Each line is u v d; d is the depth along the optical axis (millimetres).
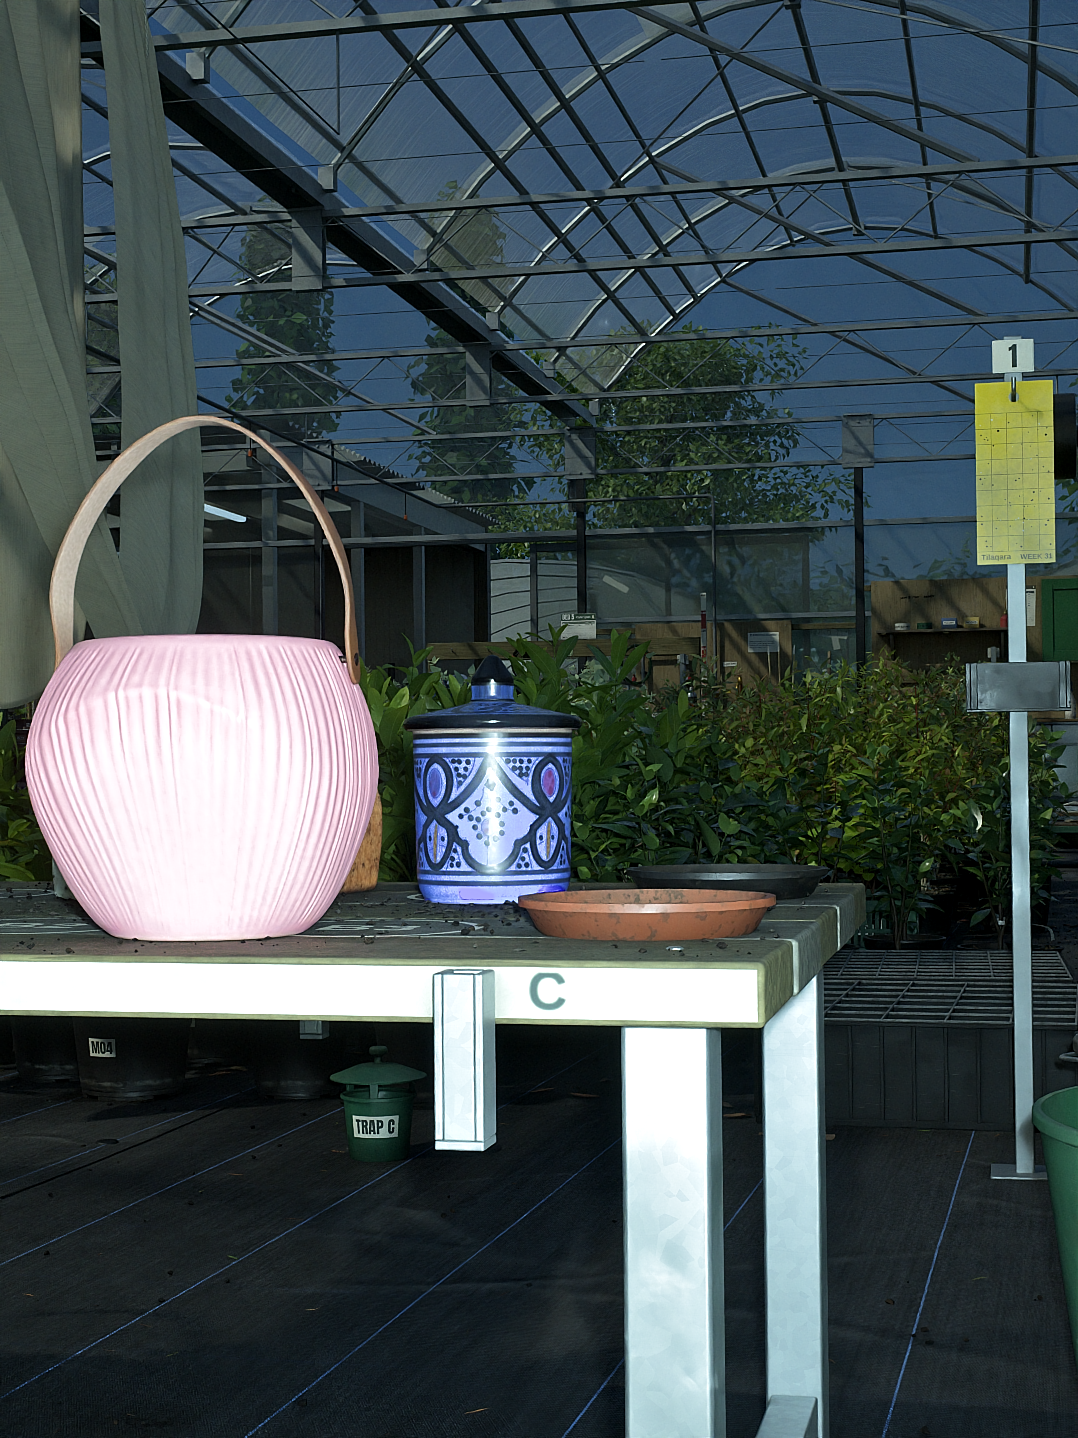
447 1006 881
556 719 1274
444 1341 1970
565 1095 3463
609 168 11539
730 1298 2117
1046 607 14014
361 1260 2299
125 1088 3448
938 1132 3076
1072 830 10967
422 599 19724
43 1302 2132
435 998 882
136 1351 1947
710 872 1397
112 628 4064
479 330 11799
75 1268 2278
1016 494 2722
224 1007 926
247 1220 2516
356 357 12263
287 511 19784
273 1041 3442
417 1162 2877
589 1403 1772
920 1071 3109
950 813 4769
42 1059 3663
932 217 13890
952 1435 1677
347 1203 2608
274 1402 1783
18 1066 3698
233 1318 2062
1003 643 14185
